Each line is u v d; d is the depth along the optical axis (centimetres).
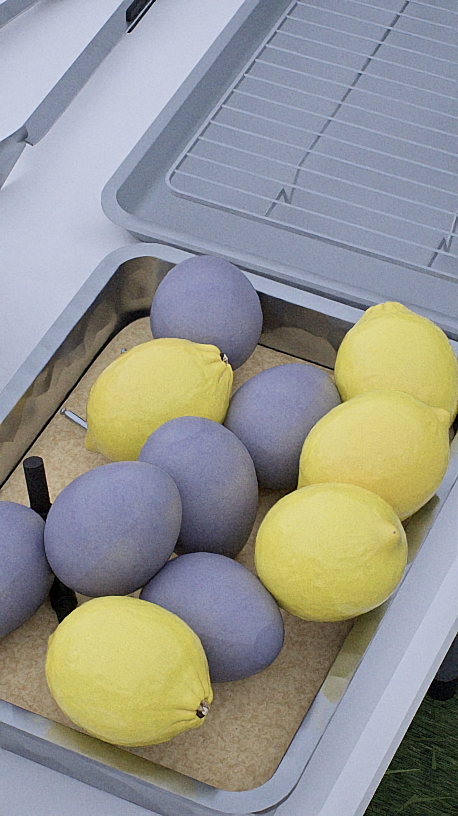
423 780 182.0
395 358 102.3
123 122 127.7
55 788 94.0
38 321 115.2
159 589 93.6
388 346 102.5
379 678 98.7
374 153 125.6
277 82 130.3
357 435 96.4
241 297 105.5
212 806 87.9
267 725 94.7
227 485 96.4
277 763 93.5
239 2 136.8
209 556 94.5
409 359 102.3
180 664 87.9
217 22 135.2
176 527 93.5
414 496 97.1
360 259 118.9
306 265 118.5
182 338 104.8
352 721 96.9
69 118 127.9
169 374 100.4
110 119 127.9
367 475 96.1
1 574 93.9
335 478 96.6
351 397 103.4
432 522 99.3
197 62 132.1
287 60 132.0
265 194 122.8
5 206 122.0
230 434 97.9
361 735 96.4
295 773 89.2
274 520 93.3
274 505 94.7
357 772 95.6
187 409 100.4
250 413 100.9
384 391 98.1
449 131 127.3
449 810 179.9
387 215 118.0
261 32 133.3
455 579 103.5
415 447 96.3
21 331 114.7
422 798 180.6
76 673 88.1
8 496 104.1
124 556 92.5
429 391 102.3
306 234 116.8
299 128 123.3
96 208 122.0
